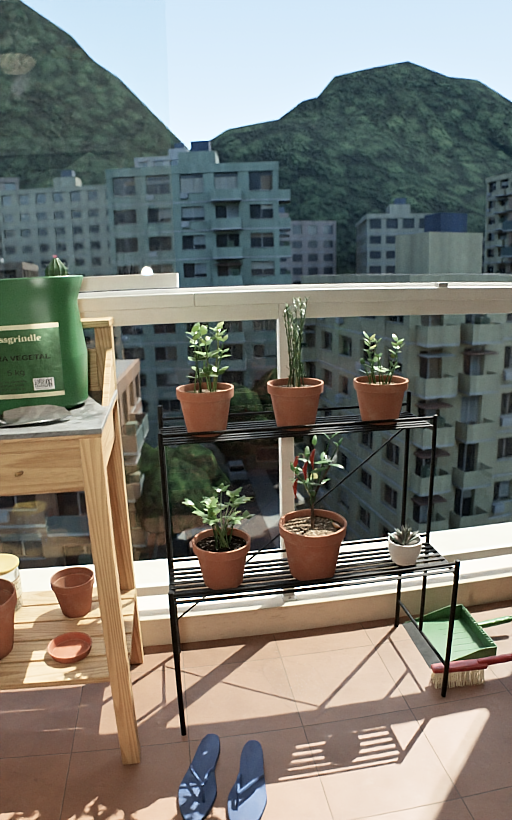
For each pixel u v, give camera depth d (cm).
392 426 152.7
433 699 151.3
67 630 144.0
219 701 154.1
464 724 141.4
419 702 150.6
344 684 159.5
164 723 146.0
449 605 193.9
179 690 138.0
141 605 185.3
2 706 151.2
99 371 148.4
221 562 134.3
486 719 142.5
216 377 147.8
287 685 160.0
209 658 173.1
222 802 121.3
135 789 124.9
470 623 182.2
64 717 147.7
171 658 173.2
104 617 121.6
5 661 131.0
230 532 141.5
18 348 120.3
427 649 172.5
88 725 145.0
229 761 133.1
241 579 140.0
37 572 226.9
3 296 118.1
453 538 247.5
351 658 170.9
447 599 193.1
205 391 151.4
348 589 192.0
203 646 179.1
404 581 195.5
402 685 157.7
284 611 183.9
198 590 138.3
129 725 129.3
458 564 141.7
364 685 158.6
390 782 125.0
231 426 157.8
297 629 186.4
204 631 181.2
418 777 125.9
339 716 147.0
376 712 147.8
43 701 153.7
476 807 116.6
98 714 149.1
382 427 152.3
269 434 148.2
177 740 140.0
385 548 156.8
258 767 129.4
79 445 112.9
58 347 122.7
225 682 162.0
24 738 139.8
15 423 116.1
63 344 123.7
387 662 168.2
